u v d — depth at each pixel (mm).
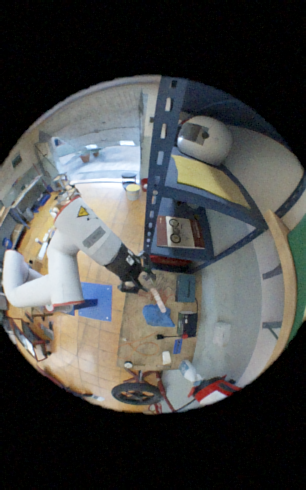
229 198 214
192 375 225
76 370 459
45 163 1288
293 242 58
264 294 191
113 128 1270
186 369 286
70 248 172
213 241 614
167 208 699
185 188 206
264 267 223
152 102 563
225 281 431
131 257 236
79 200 152
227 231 480
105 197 1989
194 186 214
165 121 79
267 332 102
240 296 305
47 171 1530
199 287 640
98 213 1770
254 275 263
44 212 1685
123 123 1162
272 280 175
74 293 155
